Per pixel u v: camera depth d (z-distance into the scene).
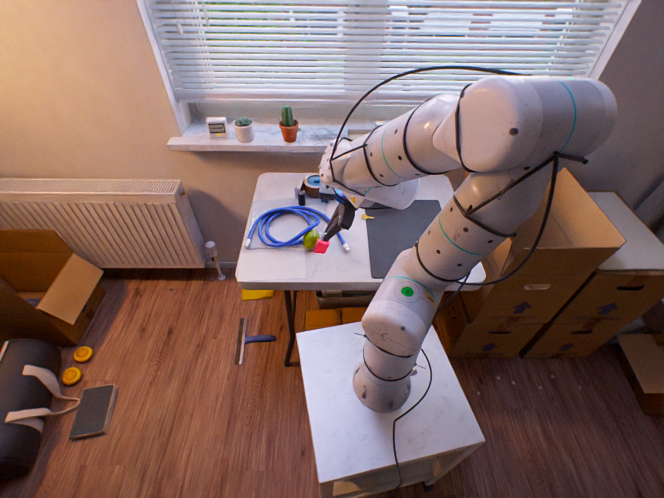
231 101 1.377
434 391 0.940
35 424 1.341
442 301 1.759
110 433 1.428
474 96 0.369
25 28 1.136
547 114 0.346
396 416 0.895
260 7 1.157
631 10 1.127
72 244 1.688
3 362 1.374
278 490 1.304
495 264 1.217
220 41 1.237
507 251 1.108
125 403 1.509
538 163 0.400
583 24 1.285
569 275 1.195
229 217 1.753
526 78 0.357
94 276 1.707
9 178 1.569
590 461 1.384
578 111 0.368
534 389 1.576
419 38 1.229
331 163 0.682
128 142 1.441
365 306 1.833
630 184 1.620
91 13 1.107
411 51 1.261
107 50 1.186
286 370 1.620
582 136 0.386
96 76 1.248
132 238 1.661
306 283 1.080
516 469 1.362
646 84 1.284
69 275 1.606
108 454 1.377
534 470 1.360
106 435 1.423
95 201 1.499
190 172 1.552
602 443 1.429
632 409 1.523
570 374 1.627
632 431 1.462
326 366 0.983
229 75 1.311
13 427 1.266
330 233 1.014
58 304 1.525
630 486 1.329
